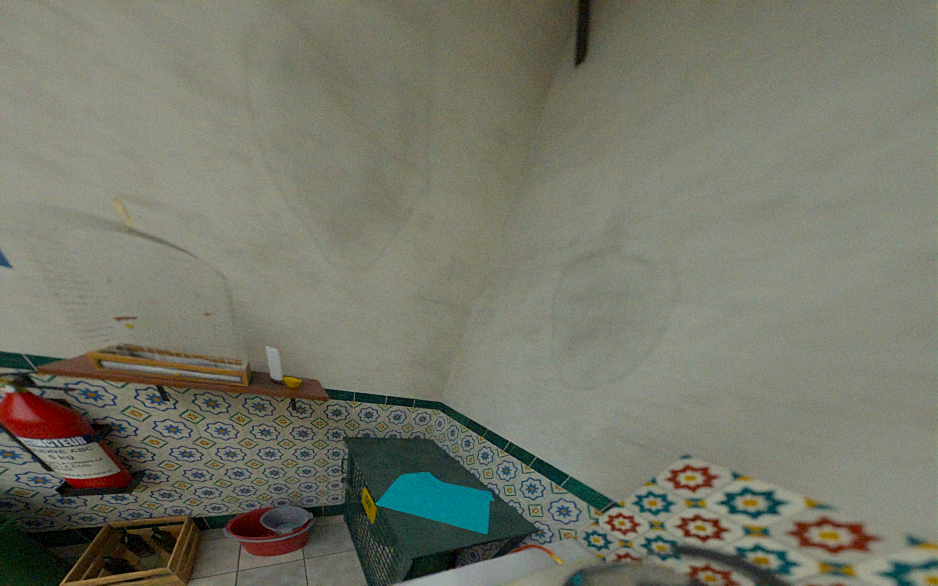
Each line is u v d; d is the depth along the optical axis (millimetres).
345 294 839
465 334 1084
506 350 902
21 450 844
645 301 551
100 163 526
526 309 810
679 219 491
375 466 1020
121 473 922
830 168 357
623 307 587
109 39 445
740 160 421
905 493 341
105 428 855
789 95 376
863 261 345
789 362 406
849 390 366
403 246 799
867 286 345
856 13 329
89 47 445
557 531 813
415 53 559
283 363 928
